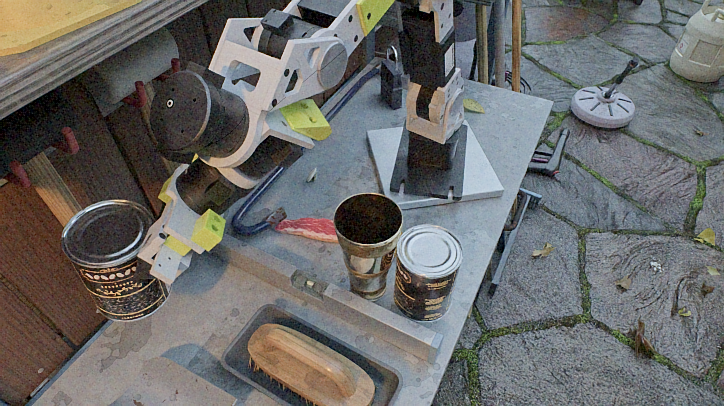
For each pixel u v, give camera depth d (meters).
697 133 2.219
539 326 1.514
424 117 0.746
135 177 0.628
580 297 1.590
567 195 1.937
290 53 0.360
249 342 0.582
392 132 0.921
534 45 2.840
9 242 0.490
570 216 1.855
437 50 0.612
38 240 0.520
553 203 1.906
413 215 0.790
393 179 0.811
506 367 1.420
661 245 1.744
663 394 1.354
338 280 0.699
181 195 0.434
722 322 1.515
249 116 0.373
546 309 1.560
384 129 0.928
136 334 0.640
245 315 0.659
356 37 0.438
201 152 0.357
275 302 0.674
